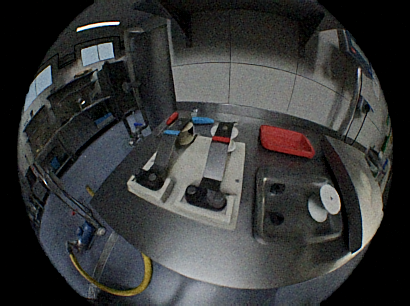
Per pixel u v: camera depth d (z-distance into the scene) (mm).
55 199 767
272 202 196
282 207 184
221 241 155
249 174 256
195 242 155
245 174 257
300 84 316
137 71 832
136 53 688
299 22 121
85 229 568
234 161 282
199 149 323
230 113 513
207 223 179
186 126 309
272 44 256
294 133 340
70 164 1512
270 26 202
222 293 426
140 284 406
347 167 148
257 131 397
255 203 188
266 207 190
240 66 367
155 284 460
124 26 1540
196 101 535
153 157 306
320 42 135
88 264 355
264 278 93
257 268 110
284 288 325
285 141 343
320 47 153
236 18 221
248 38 273
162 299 351
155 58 735
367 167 116
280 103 410
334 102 270
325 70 211
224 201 163
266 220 171
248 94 439
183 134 319
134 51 671
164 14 200
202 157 298
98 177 1288
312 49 185
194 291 448
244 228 168
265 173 234
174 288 457
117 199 210
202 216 173
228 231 167
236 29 259
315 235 117
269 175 236
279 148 283
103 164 1502
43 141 739
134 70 840
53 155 1127
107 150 1795
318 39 131
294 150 269
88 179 1243
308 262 85
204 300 379
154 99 1023
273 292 333
